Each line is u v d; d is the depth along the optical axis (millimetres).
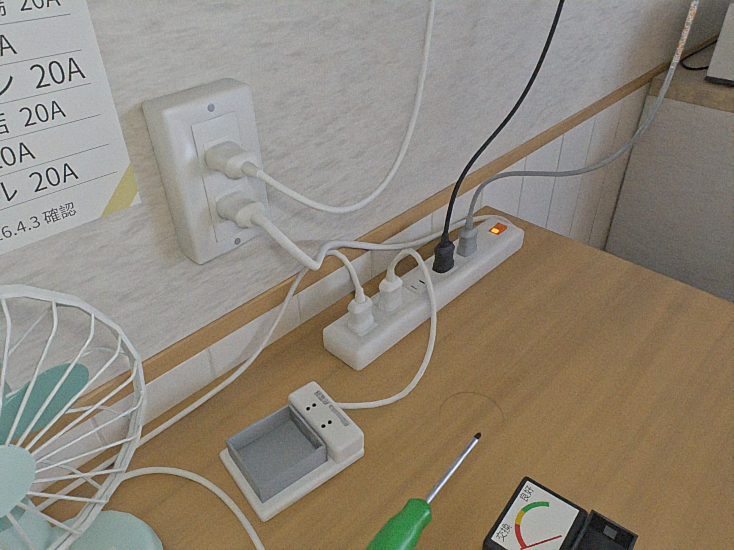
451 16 554
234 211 395
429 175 639
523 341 547
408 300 561
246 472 408
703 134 993
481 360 528
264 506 404
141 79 360
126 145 370
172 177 380
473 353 536
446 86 594
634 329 557
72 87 332
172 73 373
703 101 970
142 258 414
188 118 363
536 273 635
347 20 462
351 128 517
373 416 479
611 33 831
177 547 392
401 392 480
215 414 485
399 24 507
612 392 493
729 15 912
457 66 594
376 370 522
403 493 420
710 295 595
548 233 701
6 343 232
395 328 534
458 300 600
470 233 604
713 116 969
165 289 440
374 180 571
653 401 484
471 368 521
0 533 286
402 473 434
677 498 411
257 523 405
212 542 394
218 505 417
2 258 343
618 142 1035
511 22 633
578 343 543
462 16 566
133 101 362
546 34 698
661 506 406
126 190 382
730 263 1059
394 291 537
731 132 961
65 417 417
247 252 486
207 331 485
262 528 401
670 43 1026
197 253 414
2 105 310
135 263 411
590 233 1135
